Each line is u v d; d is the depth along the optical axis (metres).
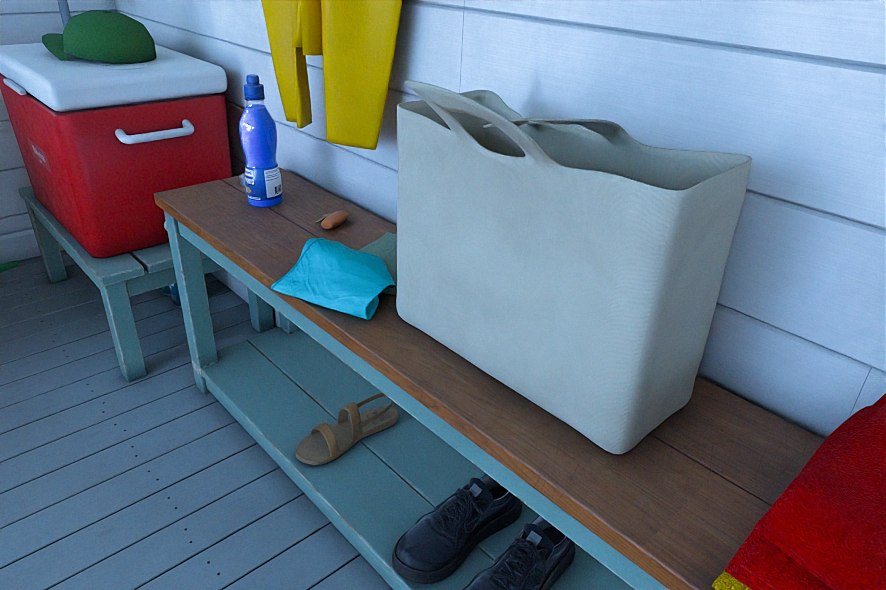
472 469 1.174
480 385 0.749
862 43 0.572
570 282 0.636
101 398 1.425
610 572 0.992
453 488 1.132
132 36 1.389
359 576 1.055
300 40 0.999
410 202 0.773
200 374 1.420
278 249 1.048
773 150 0.656
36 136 1.421
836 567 0.423
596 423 0.648
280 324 1.568
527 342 0.692
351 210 1.208
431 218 0.757
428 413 0.777
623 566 0.603
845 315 0.653
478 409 0.710
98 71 1.315
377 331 0.842
